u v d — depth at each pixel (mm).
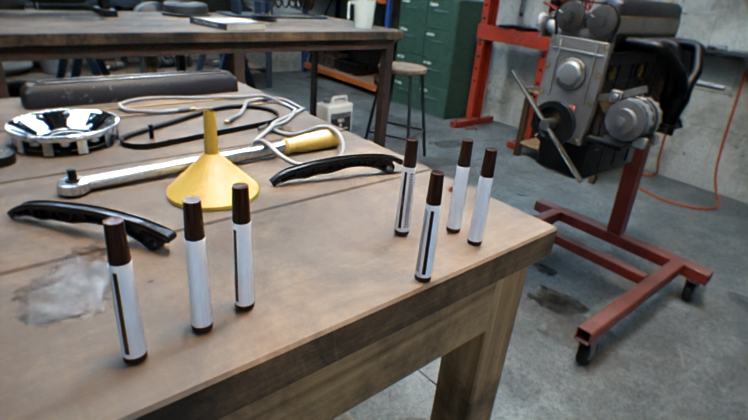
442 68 4304
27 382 350
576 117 1467
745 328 1903
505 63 4326
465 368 717
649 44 1351
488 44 4118
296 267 517
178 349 394
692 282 1967
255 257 528
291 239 569
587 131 1472
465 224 641
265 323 432
